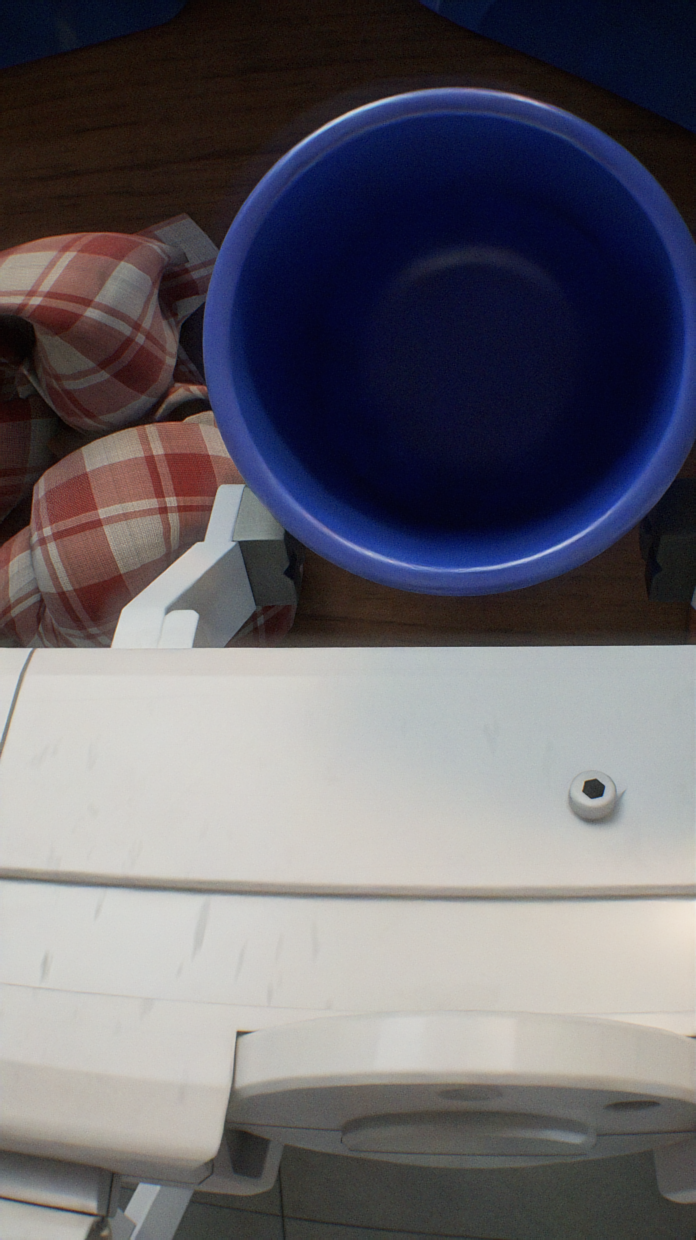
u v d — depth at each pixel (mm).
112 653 141
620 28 185
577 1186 1146
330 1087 90
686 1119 100
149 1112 97
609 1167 1131
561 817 117
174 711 132
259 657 138
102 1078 99
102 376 189
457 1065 86
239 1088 98
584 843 114
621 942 108
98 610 194
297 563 178
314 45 202
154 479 192
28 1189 103
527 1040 87
